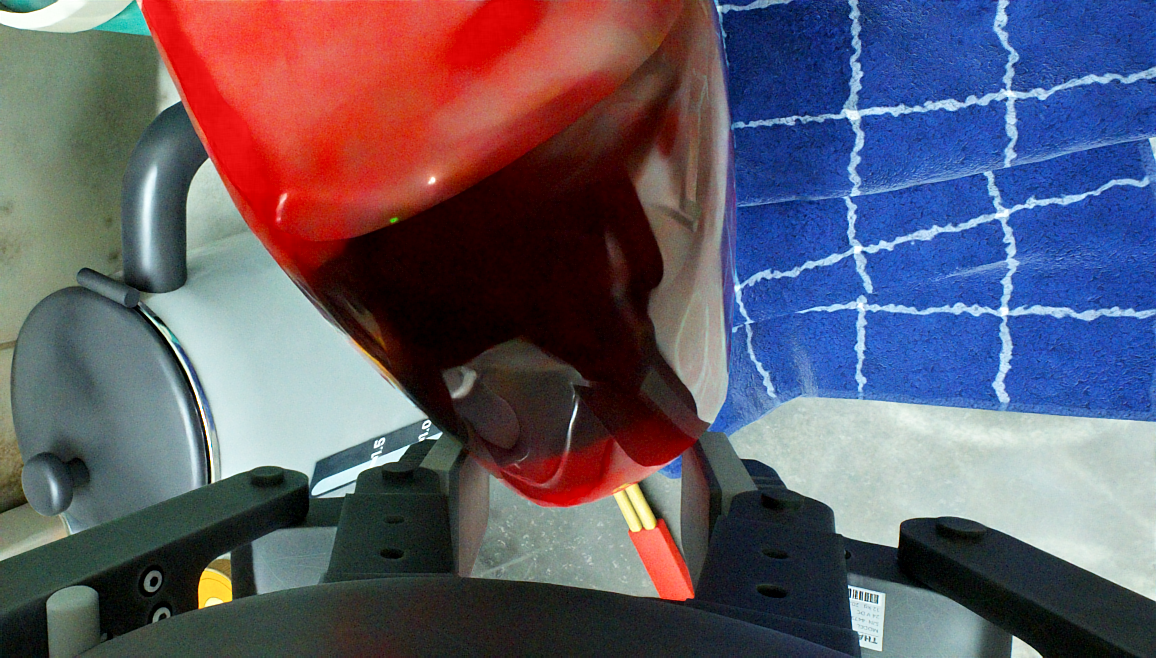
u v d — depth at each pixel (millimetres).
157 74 421
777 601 70
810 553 80
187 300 307
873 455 358
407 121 60
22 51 358
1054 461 322
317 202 61
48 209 393
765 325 362
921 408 345
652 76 59
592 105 58
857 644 58
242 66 69
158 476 290
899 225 325
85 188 407
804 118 327
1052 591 82
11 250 383
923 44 308
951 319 330
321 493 345
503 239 62
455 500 125
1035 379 317
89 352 299
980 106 298
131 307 292
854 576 98
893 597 96
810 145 326
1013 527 334
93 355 298
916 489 351
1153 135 280
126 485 299
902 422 350
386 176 60
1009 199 310
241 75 68
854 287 331
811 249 339
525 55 59
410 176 59
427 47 62
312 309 336
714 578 74
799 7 321
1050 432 321
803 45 322
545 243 64
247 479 119
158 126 294
